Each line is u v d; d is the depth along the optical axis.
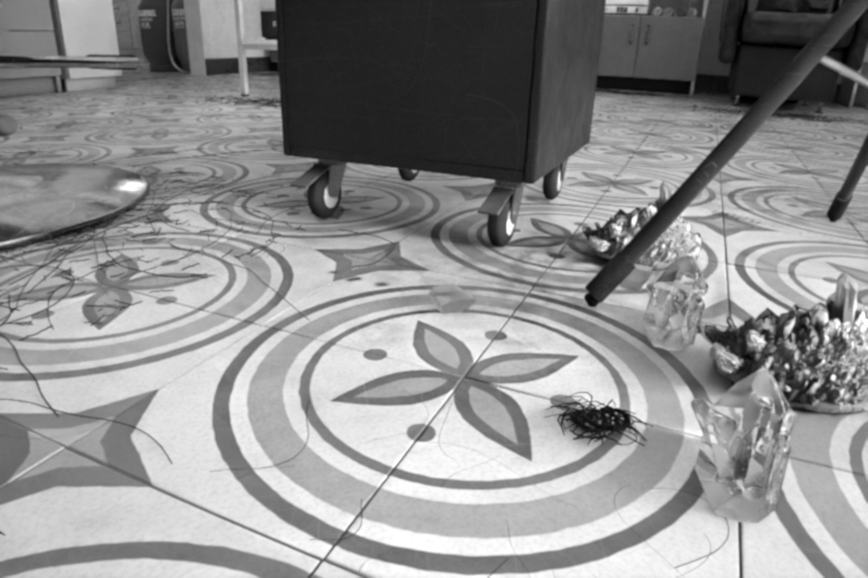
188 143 1.443
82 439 0.381
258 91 2.864
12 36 2.462
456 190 1.047
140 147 1.383
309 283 0.637
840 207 0.895
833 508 0.338
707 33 3.666
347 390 0.446
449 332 0.539
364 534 0.316
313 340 0.517
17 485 0.339
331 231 0.809
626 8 3.519
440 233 0.812
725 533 0.320
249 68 4.340
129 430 0.392
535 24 0.628
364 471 0.363
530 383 0.461
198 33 3.889
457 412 0.424
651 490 0.352
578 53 0.789
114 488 0.341
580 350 0.513
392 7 0.684
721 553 0.307
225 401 0.427
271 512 0.328
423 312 0.577
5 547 0.296
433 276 0.665
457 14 0.656
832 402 0.419
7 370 0.455
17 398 0.421
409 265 0.695
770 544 0.312
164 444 0.380
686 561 0.302
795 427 0.413
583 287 0.646
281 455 0.374
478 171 0.711
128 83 3.292
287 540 0.310
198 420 0.405
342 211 0.902
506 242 0.754
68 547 0.298
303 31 0.742
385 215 0.887
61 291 0.600
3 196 0.826
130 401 0.424
